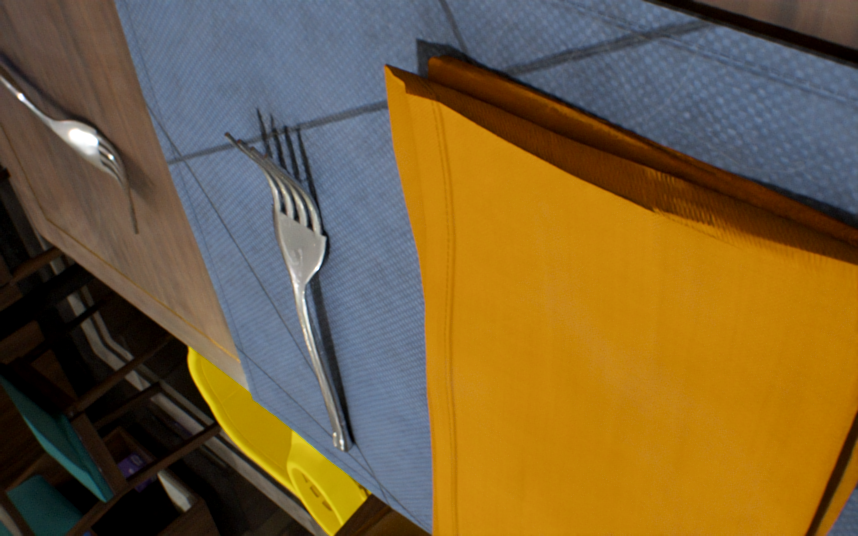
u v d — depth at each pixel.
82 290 3.700
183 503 4.191
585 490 0.297
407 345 0.354
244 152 0.329
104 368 4.224
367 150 0.296
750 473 0.228
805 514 0.218
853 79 0.169
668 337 0.225
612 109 0.215
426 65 0.252
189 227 0.442
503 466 0.317
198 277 0.473
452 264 0.272
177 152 0.393
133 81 0.391
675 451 0.252
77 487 4.288
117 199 0.488
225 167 0.372
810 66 0.173
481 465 0.327
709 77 0.191
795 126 0.184
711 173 0.205
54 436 3.060
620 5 0.195
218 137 0.361
